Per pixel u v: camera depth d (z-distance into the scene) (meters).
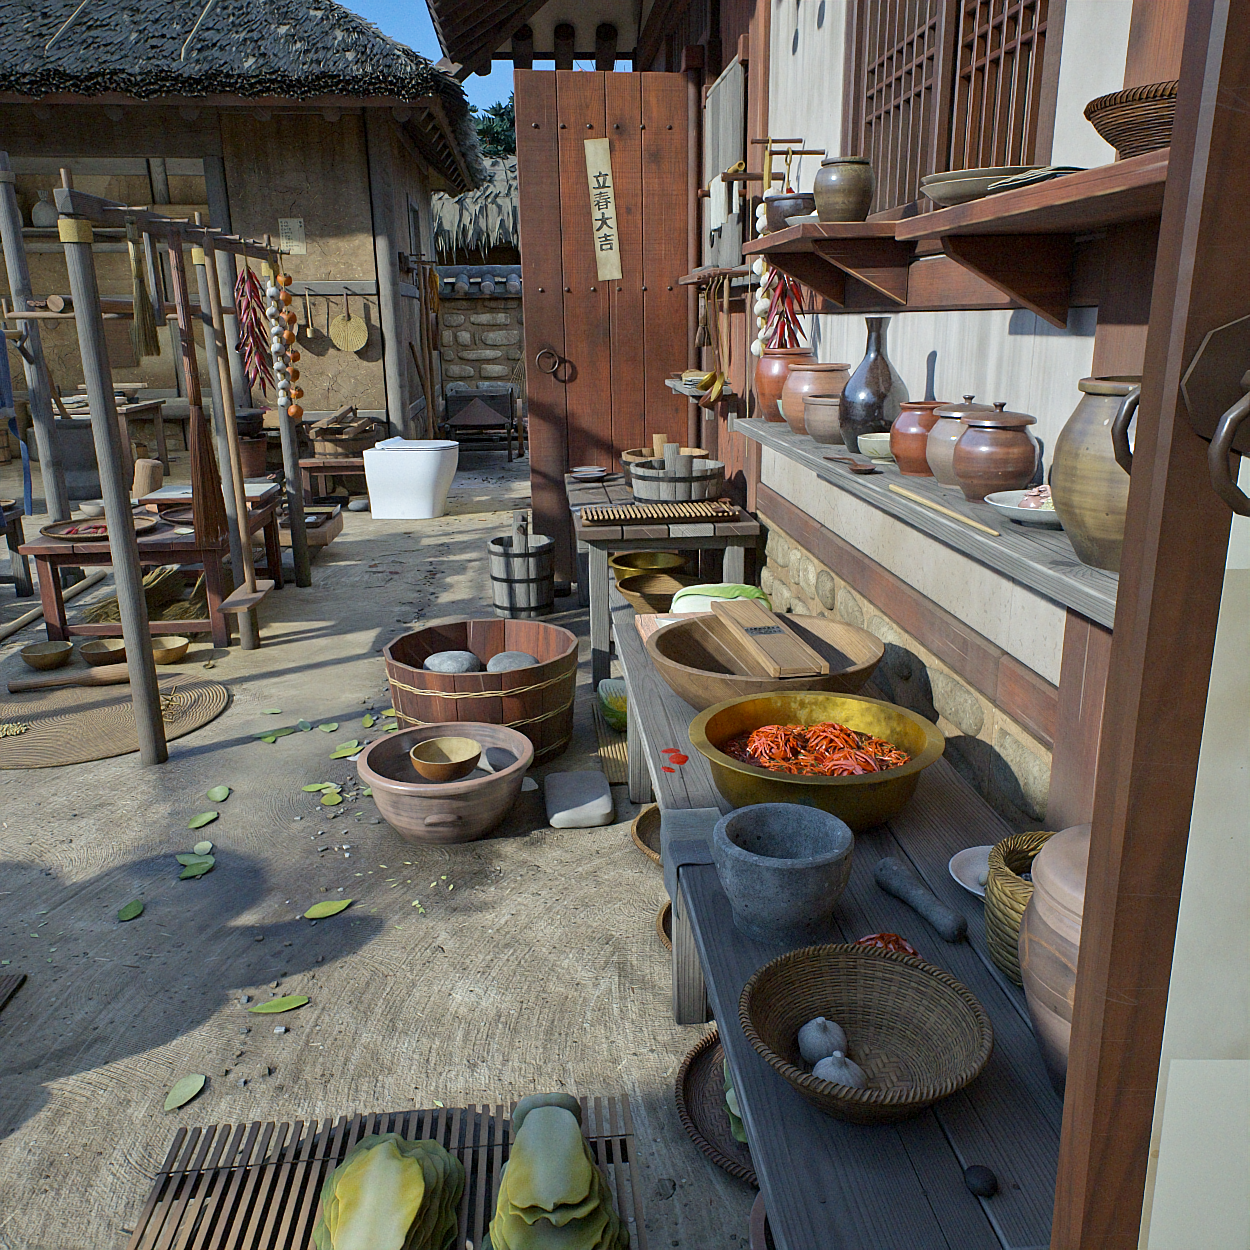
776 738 1.682
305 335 7.383
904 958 1.142
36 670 3.895
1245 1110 0.577
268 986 2.016
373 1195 1.104
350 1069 1.789
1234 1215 0.595
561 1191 1.104
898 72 2.279
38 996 2.006
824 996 1.145
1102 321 1.390
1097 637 1.430
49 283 10.024
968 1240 0.893
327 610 4.633
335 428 7.543
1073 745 1.505
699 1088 1.717
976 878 1.430
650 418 4.763
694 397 3.919
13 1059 1.838
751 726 1.788
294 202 7.156
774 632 2.047
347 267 7.289
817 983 1.150
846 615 2.594
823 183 2.086
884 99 2.374
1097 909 0.558
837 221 2.103
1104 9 1.423
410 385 8.025
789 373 2.339
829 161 2.082
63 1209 1.527
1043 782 1.620
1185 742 0.522
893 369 1.963
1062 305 1.499
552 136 4.389
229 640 4.136
